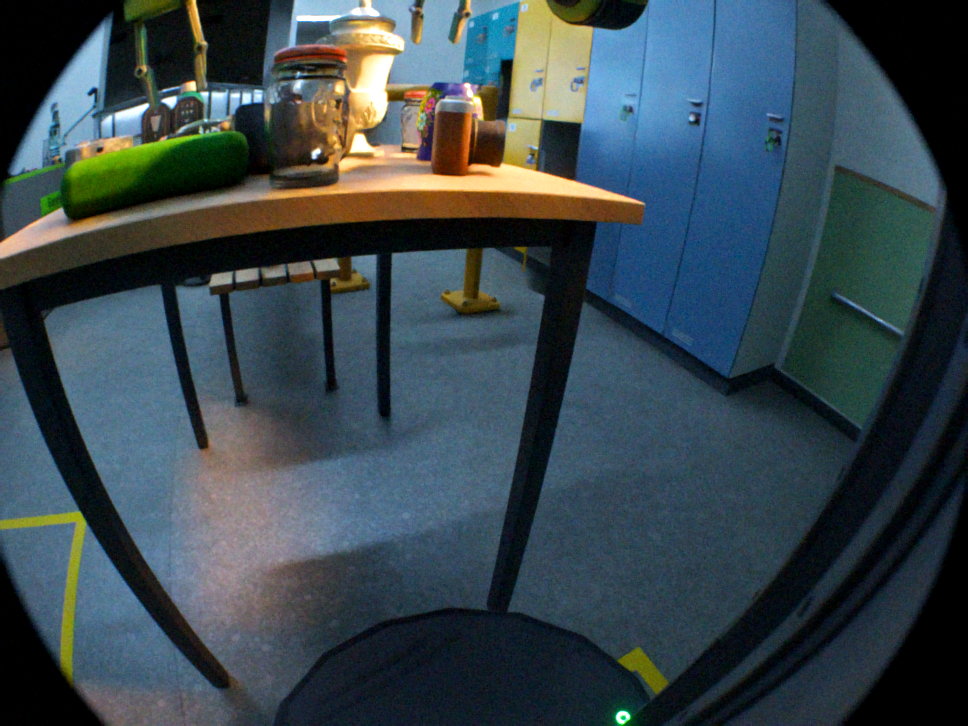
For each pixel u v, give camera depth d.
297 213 0.304
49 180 1.676
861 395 1.433
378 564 0.938
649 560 0.994
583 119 2.108
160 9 0.297
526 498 0.666
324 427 1.337
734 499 1.187
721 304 1.618
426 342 1.882
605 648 0.784
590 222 0.472
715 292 1.635
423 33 3.312
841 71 1.116
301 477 1.141
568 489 1.206
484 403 1.535
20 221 1.380
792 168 1.240
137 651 0.595
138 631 0.636
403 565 0.945
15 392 1.182
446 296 2.261
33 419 1.085
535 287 2.615
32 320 0.249
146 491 0.978
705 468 1.312
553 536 1.057
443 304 2.255
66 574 0.669
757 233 1.393
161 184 0.304
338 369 1.635
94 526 0.355
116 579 0.722
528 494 0.663
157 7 0.291
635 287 2.049
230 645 0.686
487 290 2.489
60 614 0.573
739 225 1.460
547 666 0.520
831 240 1.462
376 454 1.260
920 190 0.975
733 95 1.298
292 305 2.108
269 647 0.707
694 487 1.233
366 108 0.614
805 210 1.407
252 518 0.989
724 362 1.648
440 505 1.119
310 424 1.341
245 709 0.576
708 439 1.451
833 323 1.534
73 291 0.264
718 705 0.076
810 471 1.305
